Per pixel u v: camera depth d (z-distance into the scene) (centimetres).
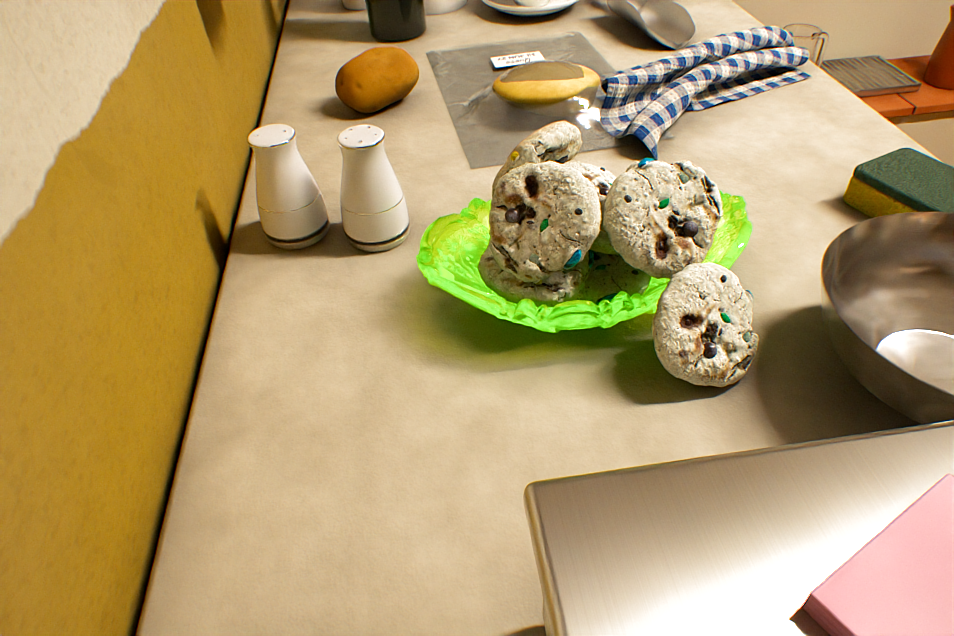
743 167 59.1
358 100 67.9
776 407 39.2
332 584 32.5
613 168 60.0
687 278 38.8
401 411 40.3
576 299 42.9
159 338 40.6
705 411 39.3
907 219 42.1
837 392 39.9
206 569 33.3
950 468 24.5
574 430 38.7
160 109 45.6
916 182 50.4
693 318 38.9
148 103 43.7
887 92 172.0
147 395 37.9
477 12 92.3
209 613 31.7
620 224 39.7
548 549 22.9
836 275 41.6
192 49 54.3
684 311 38.4
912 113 168.9
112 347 34.6
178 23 51.7
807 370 41.2
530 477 36.4
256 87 75.8
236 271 51.3
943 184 50.0
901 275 43.5
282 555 33.7
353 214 50.1
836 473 24.6
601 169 46.0
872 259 43.0
